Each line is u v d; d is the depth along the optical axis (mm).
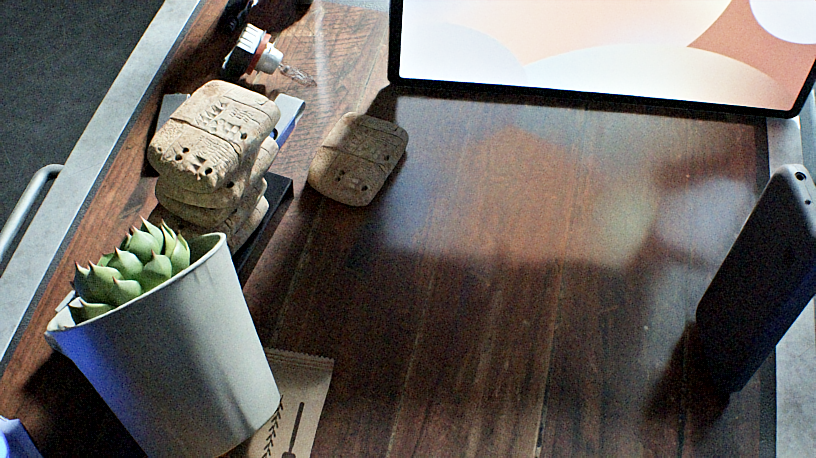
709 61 550
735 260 430
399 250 506
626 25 532
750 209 537
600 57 554
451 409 448
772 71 553
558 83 574
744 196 543
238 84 580
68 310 402
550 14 529
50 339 440
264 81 583
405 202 527
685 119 581
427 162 546
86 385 445
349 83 585
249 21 619
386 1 640
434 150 553
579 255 510
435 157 549
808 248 360
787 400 458
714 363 456
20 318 466
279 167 539
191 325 361
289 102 557
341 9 630
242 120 428
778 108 579
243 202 461
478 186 537
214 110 433
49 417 432
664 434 444
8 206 1203
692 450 439
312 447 432
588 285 498
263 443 424
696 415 451
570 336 477
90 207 514
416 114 570
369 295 487
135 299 346
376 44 609
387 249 506
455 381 458
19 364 449
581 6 523
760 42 534
